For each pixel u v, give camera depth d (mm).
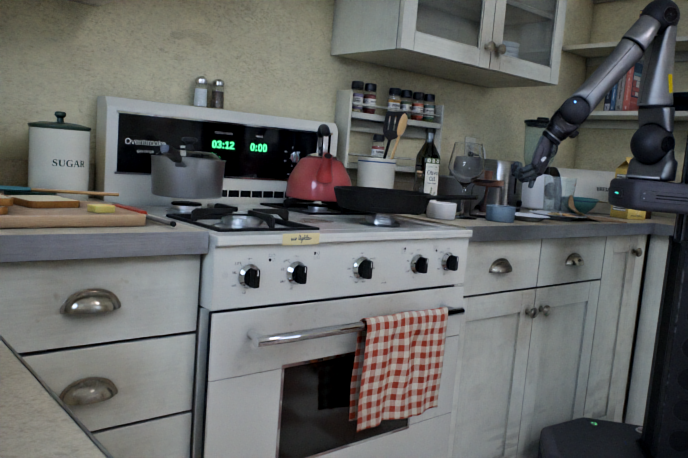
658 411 1868
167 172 1561
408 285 1581
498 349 1956
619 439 2027
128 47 1712
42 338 1074
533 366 2085
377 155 2252
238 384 1290
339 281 1432
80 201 1365
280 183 1995
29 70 1566
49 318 1076
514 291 1955
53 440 350
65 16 1601
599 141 3132
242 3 1911
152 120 1699
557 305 2128
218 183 1622
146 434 1223
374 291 1508
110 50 1683
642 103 1808
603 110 2882
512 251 1917
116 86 1707
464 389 1873
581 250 2178
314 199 1835
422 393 1556
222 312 1271
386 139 2370
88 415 1144
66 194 1478
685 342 1801
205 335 1275
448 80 2542
